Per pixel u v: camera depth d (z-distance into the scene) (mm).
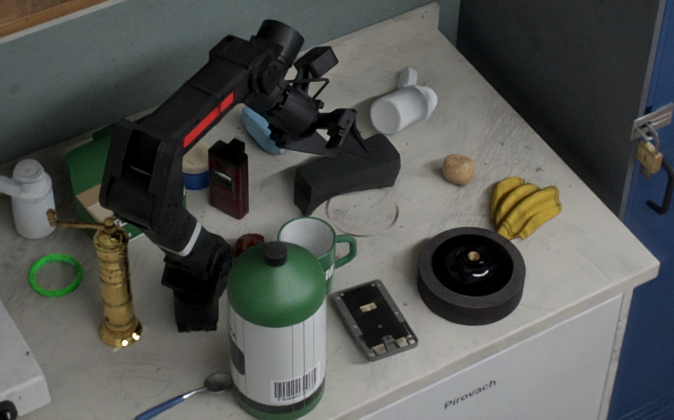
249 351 2146
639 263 2453
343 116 2260
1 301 2302
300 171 2481
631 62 2438
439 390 2385
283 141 2371
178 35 2534
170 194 2034
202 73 2147
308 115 2297
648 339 2922
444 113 2672
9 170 2497
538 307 2389
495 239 2425
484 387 2448
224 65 2167
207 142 2613
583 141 2632
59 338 2329
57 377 2281
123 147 2029
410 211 2517
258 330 2109
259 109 2275
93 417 2235
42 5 2101
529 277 2429
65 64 2450
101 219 2451
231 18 2572
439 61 2760
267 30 2279
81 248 2449
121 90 2542
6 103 2436
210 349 2322
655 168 2487
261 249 2135
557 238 2485
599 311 2490
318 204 2489
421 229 2491
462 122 2658
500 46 2760
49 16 2103
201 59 2592
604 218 2516
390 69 2744
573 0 2518
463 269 2368
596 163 2620
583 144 2635
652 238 2715
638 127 2491
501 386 2472
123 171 2055
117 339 2318
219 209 2508
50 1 2106
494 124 2656
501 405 2507
